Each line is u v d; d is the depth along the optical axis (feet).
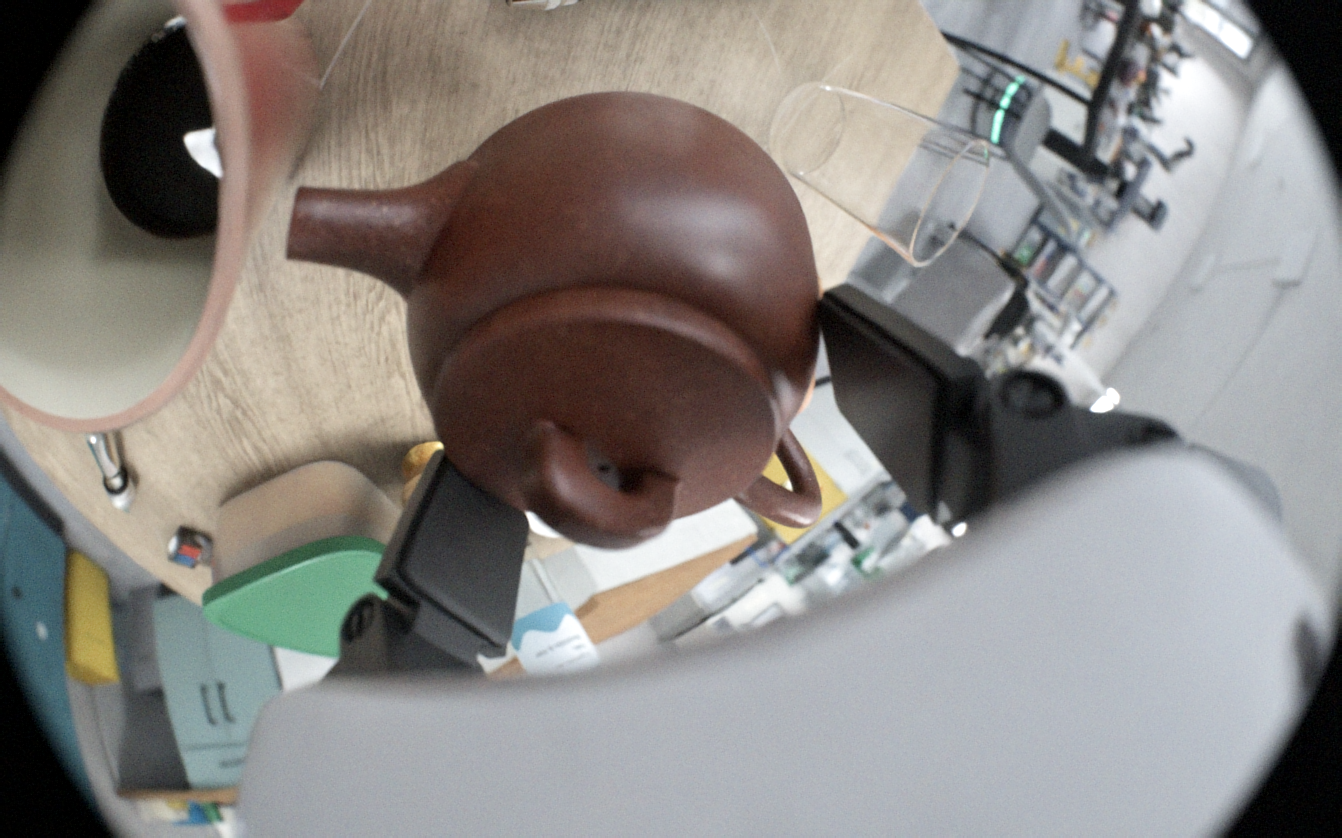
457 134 0.342
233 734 1.449
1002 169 7.278
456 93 0.304
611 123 0.197
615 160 0.177
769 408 0.213
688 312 0.182
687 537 3.070
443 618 0.190
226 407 0.344
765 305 0.201
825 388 9.320
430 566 0.194
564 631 0.957
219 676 1.787
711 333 0.181
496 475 0.248
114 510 0.212
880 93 0.602
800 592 7.248
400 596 0.177
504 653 0.222
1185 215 6.762
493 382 0.186
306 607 0.453
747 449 0.237
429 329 0.198
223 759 1.147
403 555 0.184
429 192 0.194
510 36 0.283
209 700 1.510
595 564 2.165
